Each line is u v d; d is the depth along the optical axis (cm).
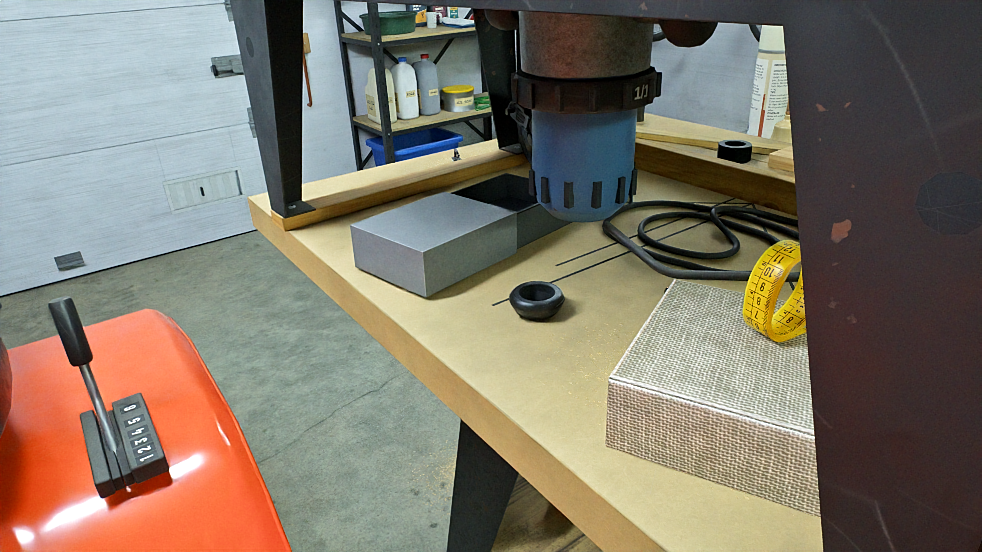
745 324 44.7
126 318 129.6
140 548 87.6
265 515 96.1
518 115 92.1
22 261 270.0
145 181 287.1
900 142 21.8
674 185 87.2
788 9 23.4
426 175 89.8
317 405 195.8
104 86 265.8
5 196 259.1
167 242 301.1
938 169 21.2
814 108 23.8
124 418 98.4
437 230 63.7
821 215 24.8
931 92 20.7
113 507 89.5
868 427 25.9
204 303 257.8
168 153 288.7
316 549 148.1
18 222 264.6
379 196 84.8
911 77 21.0
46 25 247.8
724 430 37.3
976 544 24.0
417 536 150.1
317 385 205.0
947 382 23.0
